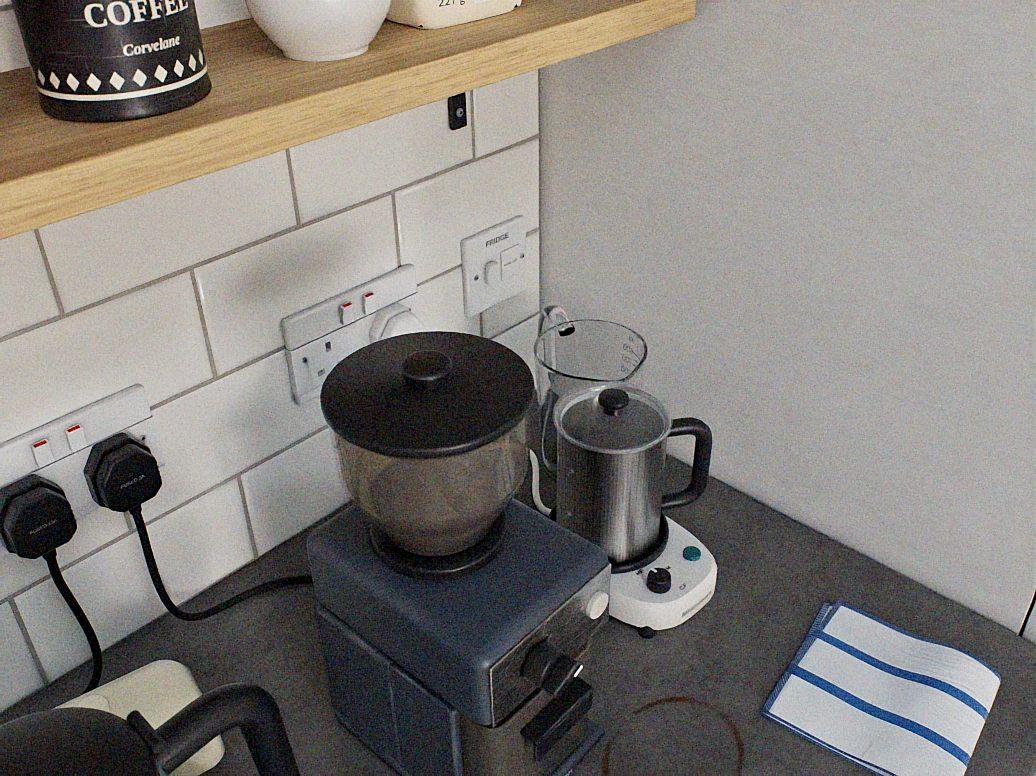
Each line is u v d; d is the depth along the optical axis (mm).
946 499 824
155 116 519
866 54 713
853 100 734
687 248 907
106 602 805
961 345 756
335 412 560
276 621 850
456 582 610
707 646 820
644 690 783
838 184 772
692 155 859
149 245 710
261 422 853
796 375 880
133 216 692
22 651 764
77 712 509
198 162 510
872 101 724
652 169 897
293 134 546
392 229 880
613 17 707
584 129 934
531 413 1105
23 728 499
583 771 723
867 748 727
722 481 1003
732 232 863
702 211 877
